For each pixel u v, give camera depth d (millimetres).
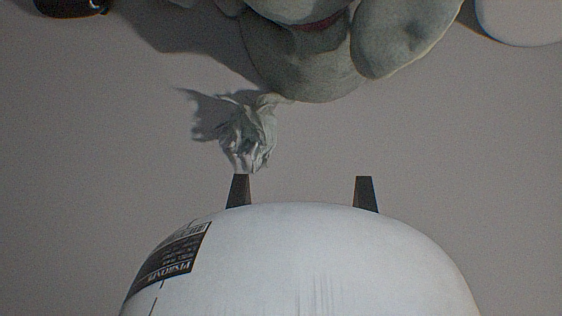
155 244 312
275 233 73
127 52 361
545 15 342
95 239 311
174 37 368
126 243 311
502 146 351
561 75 376
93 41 363
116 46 363
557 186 342
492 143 351
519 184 341
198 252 74
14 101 342
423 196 334
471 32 386
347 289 64
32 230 310
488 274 317
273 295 62
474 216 330
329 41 263
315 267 67
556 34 355
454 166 343
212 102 350
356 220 78
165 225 316
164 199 323
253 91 355
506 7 348
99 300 297
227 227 77
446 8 180
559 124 360
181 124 343
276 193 328
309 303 61
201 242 76
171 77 356
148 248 310
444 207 332
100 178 325
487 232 327
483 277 316
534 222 331
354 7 262
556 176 345
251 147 313
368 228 77
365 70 219
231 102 322
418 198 333
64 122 338
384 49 205
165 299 68
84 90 348
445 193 335
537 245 326
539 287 315
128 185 325
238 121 310
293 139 343
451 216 330
